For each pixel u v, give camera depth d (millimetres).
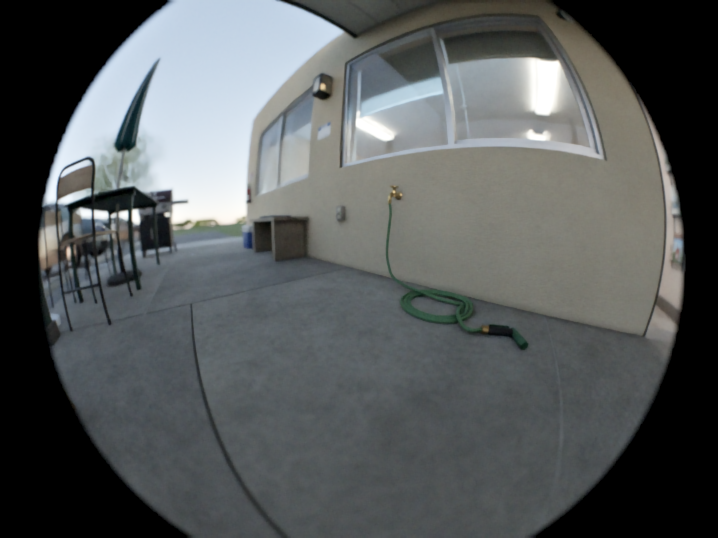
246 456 190
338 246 1679
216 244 3107
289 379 426
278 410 323
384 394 396
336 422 313
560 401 227
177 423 186
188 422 205
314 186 1802
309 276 1338
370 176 1329
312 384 419
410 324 730
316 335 643
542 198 632
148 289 803
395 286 1172
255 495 116
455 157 904
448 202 991
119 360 225
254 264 1629
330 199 1663
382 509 124
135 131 602
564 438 123
